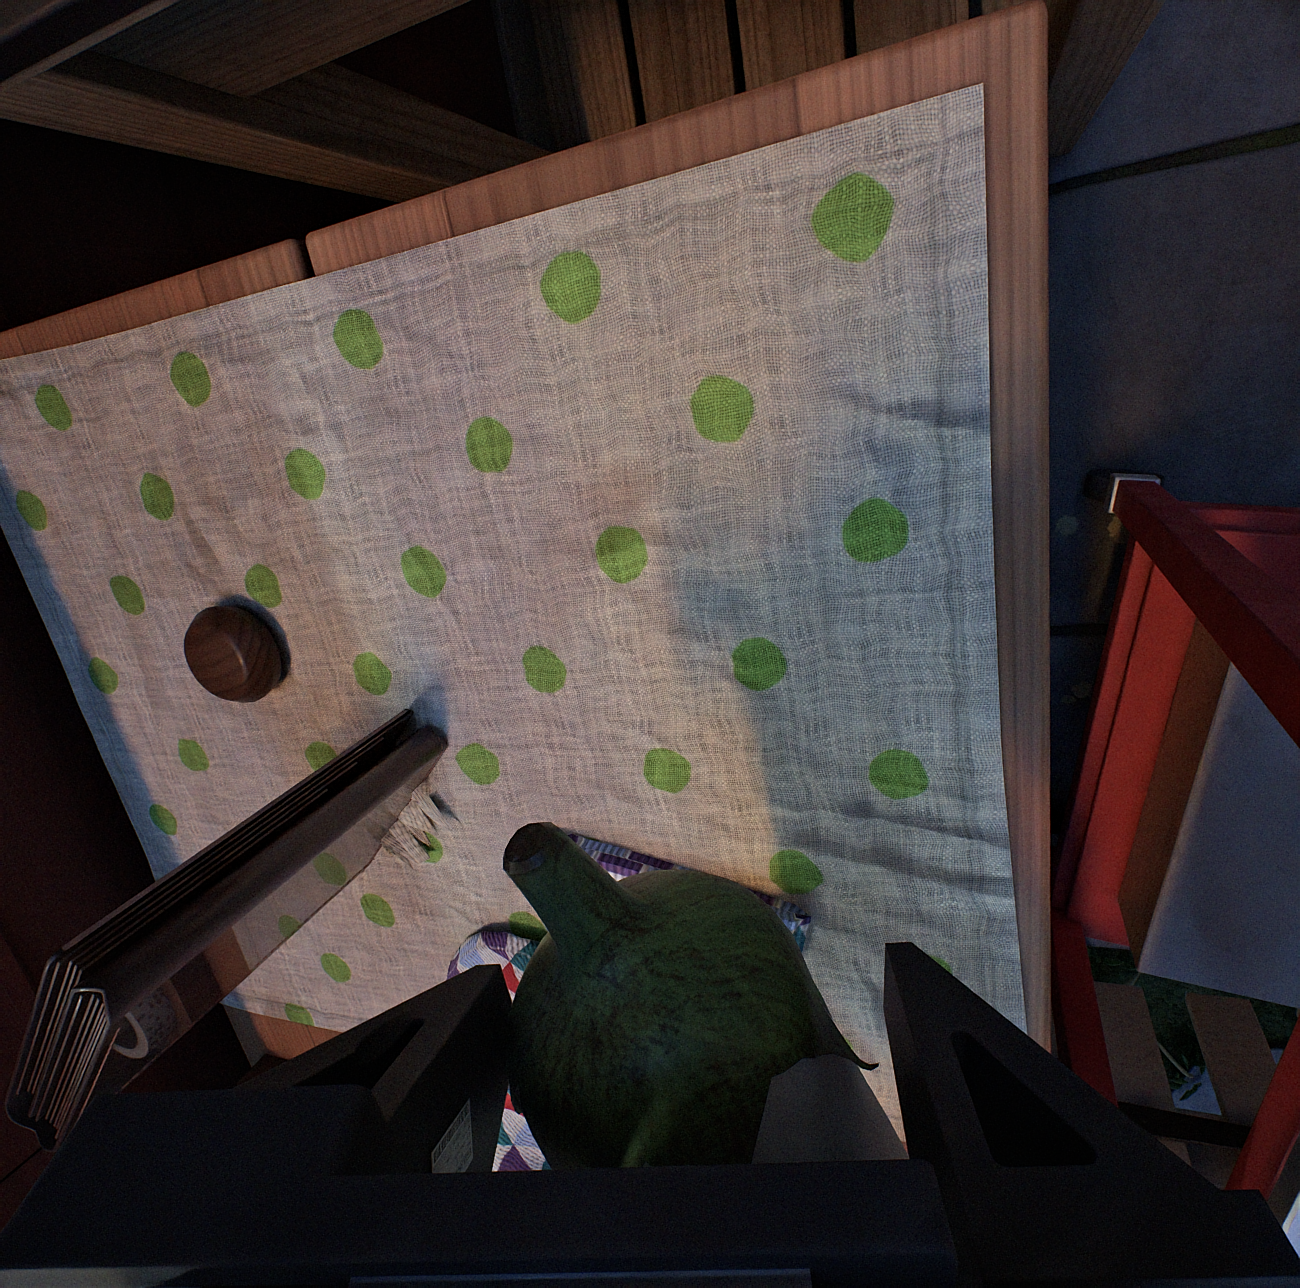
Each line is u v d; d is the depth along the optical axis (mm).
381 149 421
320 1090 80
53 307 351
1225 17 670
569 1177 70
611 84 642
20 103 282
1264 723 573
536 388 203
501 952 278
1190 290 747
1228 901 632
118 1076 196
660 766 235
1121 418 805
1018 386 165
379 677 262
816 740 213
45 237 348
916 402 172
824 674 205
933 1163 99
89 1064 170
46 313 348
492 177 188
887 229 162
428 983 317
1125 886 746
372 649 258
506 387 206
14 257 337
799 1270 64
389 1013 111
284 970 351
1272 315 732
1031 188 152
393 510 234
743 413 187
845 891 228
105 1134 79
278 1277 68
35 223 344
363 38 306
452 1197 69
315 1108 79
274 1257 67
